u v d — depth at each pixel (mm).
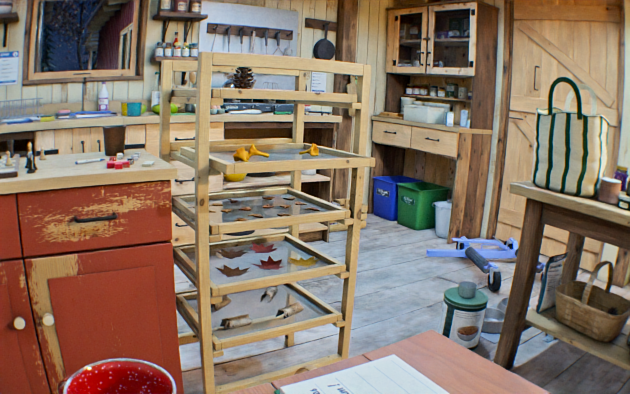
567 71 2900
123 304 1129
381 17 3883
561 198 1449
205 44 3107
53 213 984
